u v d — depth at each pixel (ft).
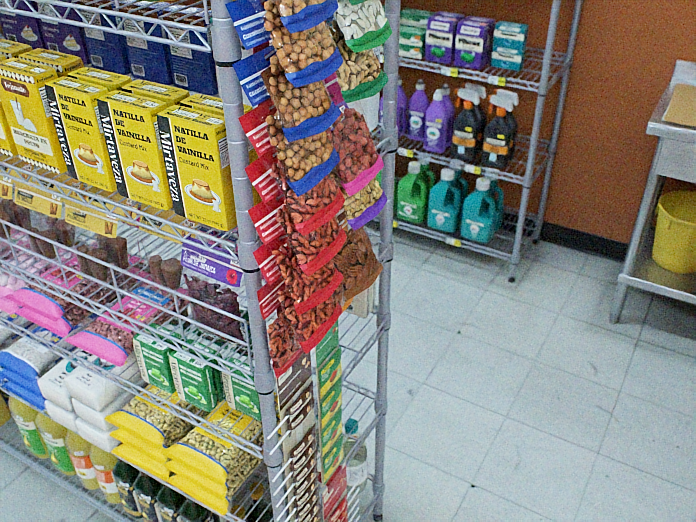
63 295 4.237
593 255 9.866
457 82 9.604
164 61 4.577
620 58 8.316
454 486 6.711
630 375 7.911
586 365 8.053
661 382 7.814
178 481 4.751
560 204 9.758
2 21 5.278
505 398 7.645
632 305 8.942
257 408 4.045
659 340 8.389
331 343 4.129
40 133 3.544
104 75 3.398
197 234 3.205
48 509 6.533
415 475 6.822
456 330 8.581
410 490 6.680
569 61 8.327
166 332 4.225
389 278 4.734
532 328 8.597
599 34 8.298
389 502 6.572
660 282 8.058
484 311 8.876
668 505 6.501
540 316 8.783
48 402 5.203
